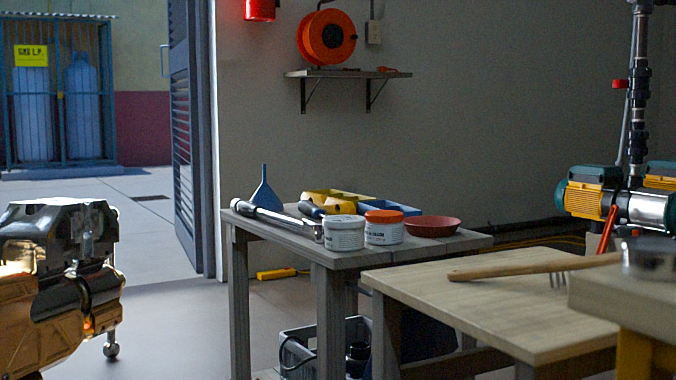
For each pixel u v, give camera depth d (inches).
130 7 311.78
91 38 304.76
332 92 124.31
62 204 68.01
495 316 31.73
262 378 63.97
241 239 60.62
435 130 137.36
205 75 115.43
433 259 51.52
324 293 45.41
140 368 79.84
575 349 28.26
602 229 95.25
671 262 23.07
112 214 76.82
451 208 141.94
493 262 42.26
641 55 92.87
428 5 132.84
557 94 153.93
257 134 117.80
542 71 150.67
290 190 122.35
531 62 148.64
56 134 302.07
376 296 39.75
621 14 161.98
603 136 163.70
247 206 58.21
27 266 66.15
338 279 45.54
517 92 147.56
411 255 46.50
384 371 39.76
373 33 125.05
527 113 149.82
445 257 52.10
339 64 124.35
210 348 86.43
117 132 315.63
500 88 144.91
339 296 45.74
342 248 45.13
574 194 102.44
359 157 128.94
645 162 173.29
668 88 170.82
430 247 47.27
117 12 309.12
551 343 28.12
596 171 99.37
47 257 65.60
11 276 59.32
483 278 37.15
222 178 115.50
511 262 42.23
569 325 30.34
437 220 53.35
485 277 37.08
